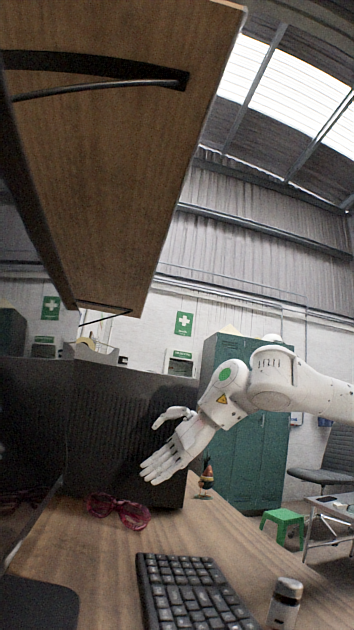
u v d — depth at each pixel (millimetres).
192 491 847
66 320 396
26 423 241
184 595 274
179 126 300
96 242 593
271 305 3440
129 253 624
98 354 761
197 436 503
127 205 462
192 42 198
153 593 271
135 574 341
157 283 3276
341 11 1779
